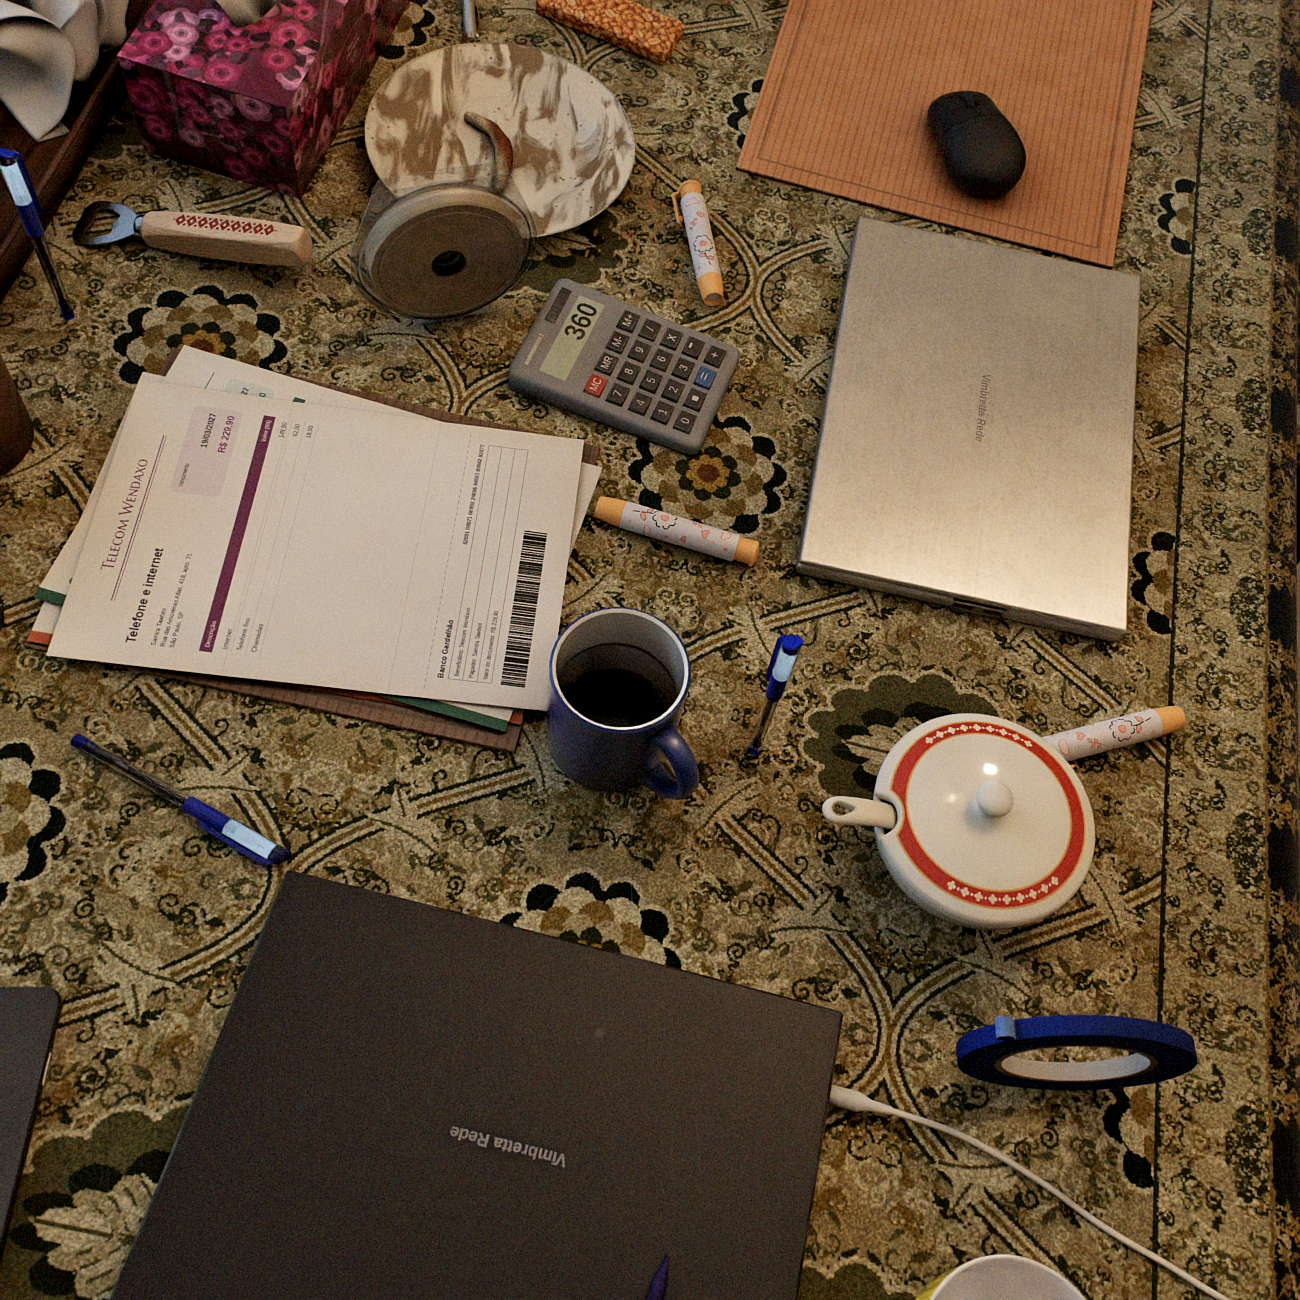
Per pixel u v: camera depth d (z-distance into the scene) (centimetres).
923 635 98.6
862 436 103.7
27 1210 75.4
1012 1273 76.4
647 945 85.7
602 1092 79.3
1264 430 110.6
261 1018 79.1
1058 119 125.0
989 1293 78.0
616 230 113.2
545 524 97.9
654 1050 80.7
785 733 93.6
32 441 96.9
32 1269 74.2
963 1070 81.2
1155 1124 84.4
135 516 94.3
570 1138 78.0
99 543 93.0
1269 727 97.8
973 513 101.6
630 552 98.9
